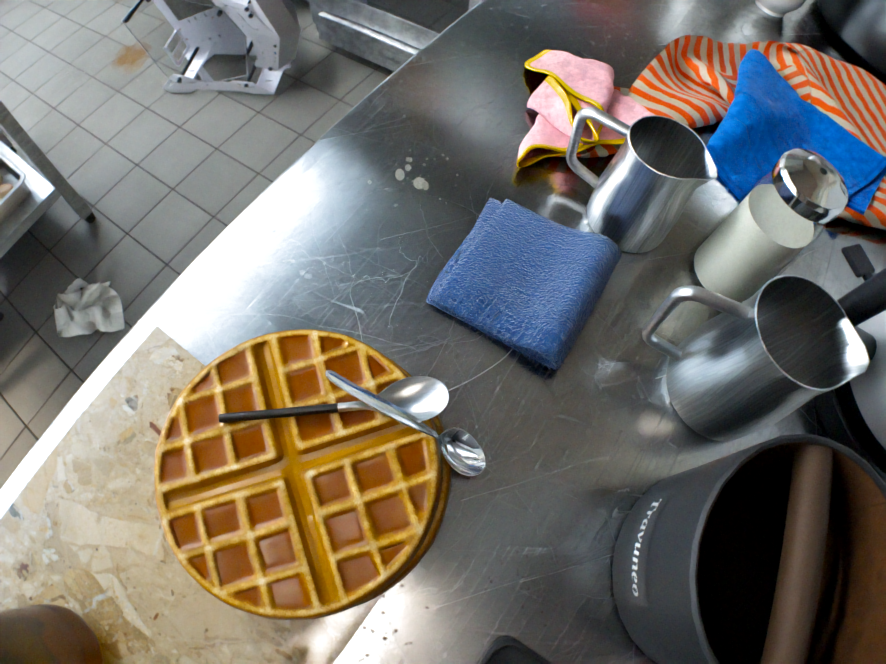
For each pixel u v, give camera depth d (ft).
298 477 0.935
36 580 0.909
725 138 1.425
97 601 0.907
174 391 1.101
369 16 4.934
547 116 1.432
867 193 1.373
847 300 0.902
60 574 0.921
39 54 5.914
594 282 1.173
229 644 0.898
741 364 0.895
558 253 1.246
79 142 5.200
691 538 0.696
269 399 0.991
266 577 0.847
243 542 0.872
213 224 4.773
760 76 1.511
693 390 1.040
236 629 0.911
